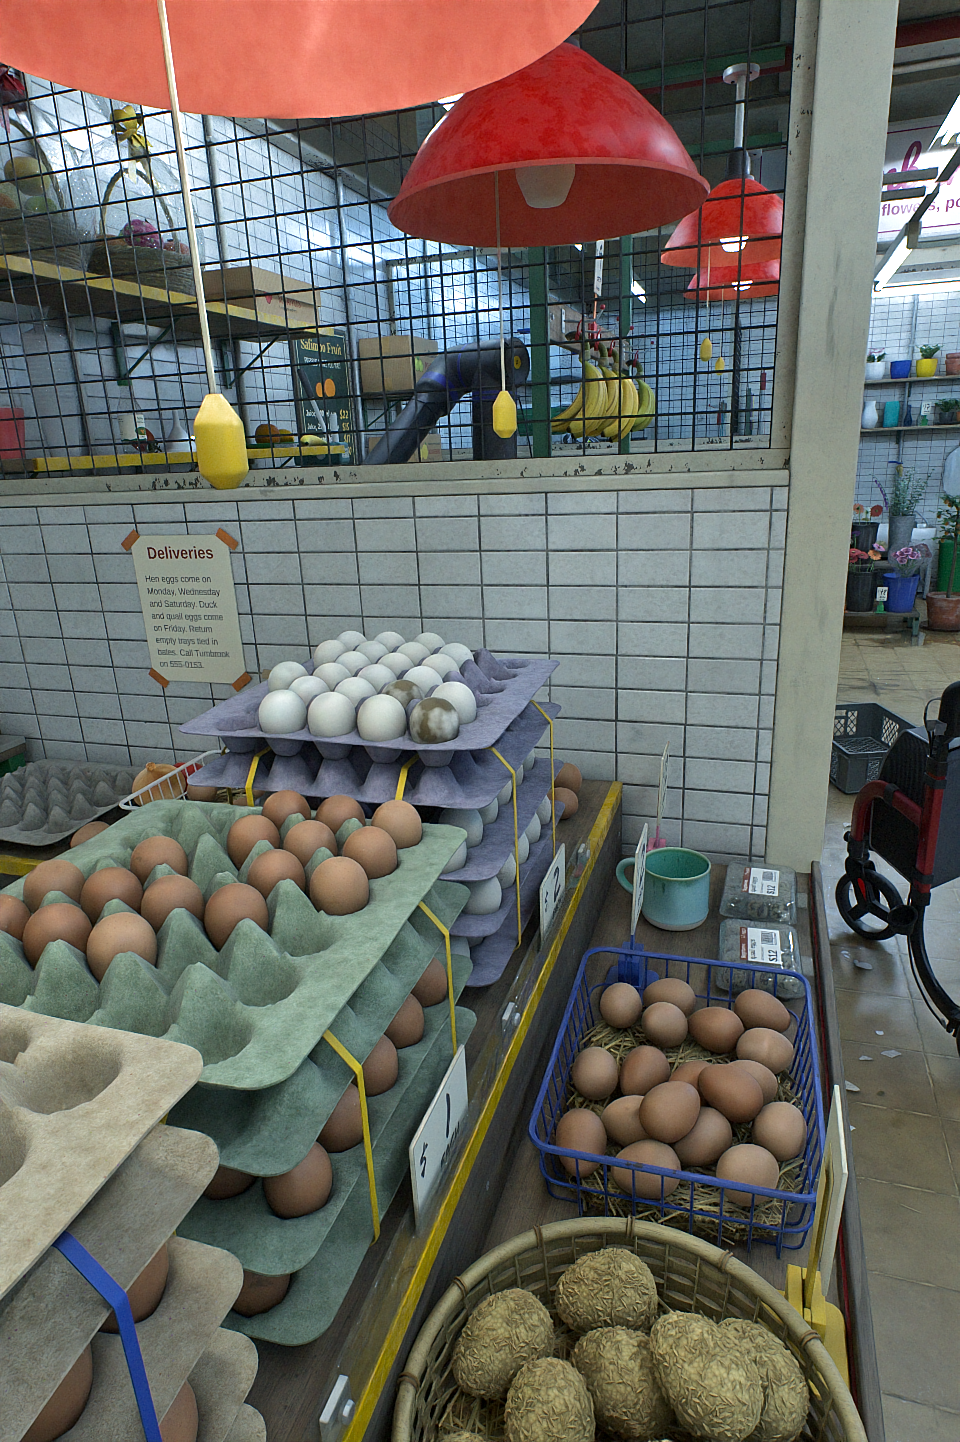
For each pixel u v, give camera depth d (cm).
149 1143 38.1
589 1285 56.2
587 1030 89.7
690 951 105.6
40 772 151.4
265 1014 46.5
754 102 489.8
